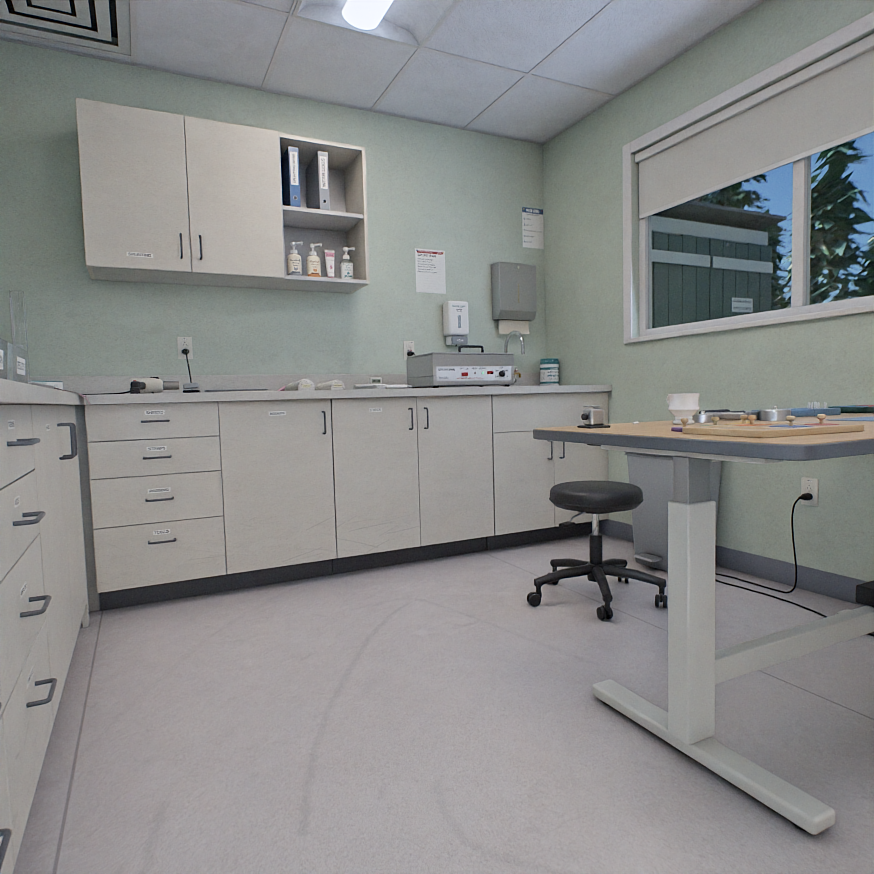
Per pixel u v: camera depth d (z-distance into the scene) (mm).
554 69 3073
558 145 3838
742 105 2699
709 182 2897
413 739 1508
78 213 2855
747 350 2727
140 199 2672
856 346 2313
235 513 2655
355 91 3237
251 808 1268
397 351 3600
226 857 1133
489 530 3236
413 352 3571
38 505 1405
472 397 3151
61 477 1823
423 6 2627
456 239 3737
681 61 2964
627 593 2559
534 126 3721
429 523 3076
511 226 3906
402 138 3549
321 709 1666
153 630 2285
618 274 3425
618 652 1980
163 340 3041
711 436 1166
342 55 2896
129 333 2973
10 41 2705
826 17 2347
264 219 2909
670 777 1332
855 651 1940
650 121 3158
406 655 2002
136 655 2060
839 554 2412
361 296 3486
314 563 2909
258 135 2878
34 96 2758
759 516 2718
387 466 2960
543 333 4057
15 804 1019
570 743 1472
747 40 2647
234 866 1110
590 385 3447
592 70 3092
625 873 1069
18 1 2461
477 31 2735
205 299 3119
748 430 1115
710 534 1369
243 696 1752
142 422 2442
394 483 2981
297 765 1413
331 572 2949
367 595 2626
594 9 2601
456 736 1516
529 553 3249
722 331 2838
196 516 2585
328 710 1660
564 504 2370
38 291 2800
